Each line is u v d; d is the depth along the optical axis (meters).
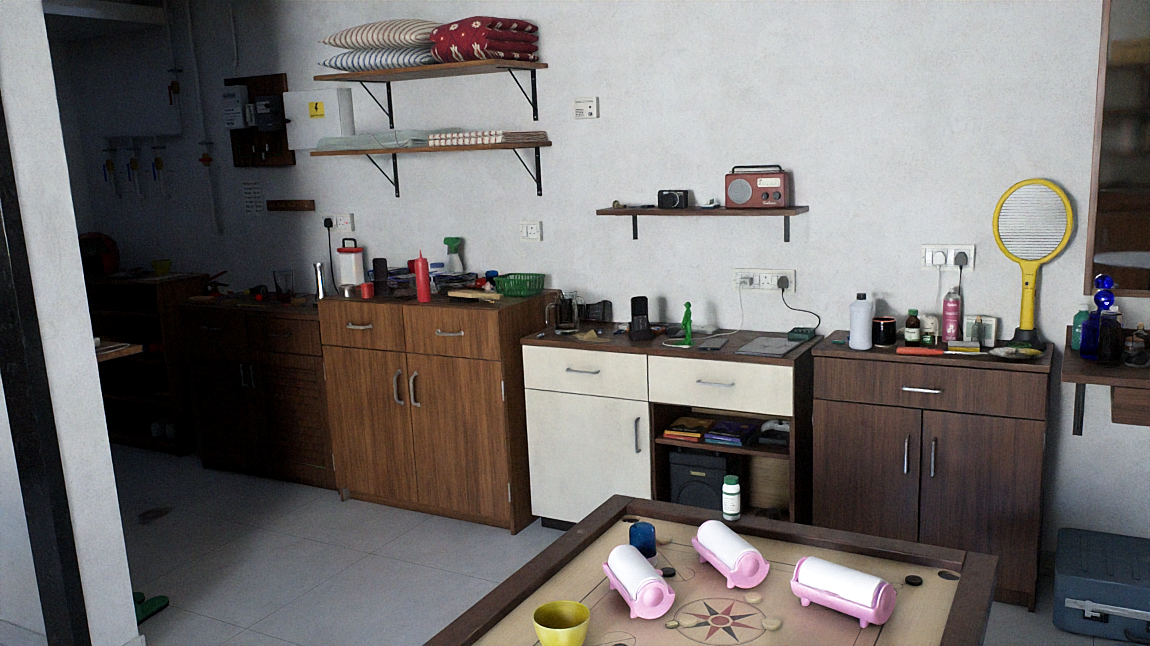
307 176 4.381
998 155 2.950
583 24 3.548
